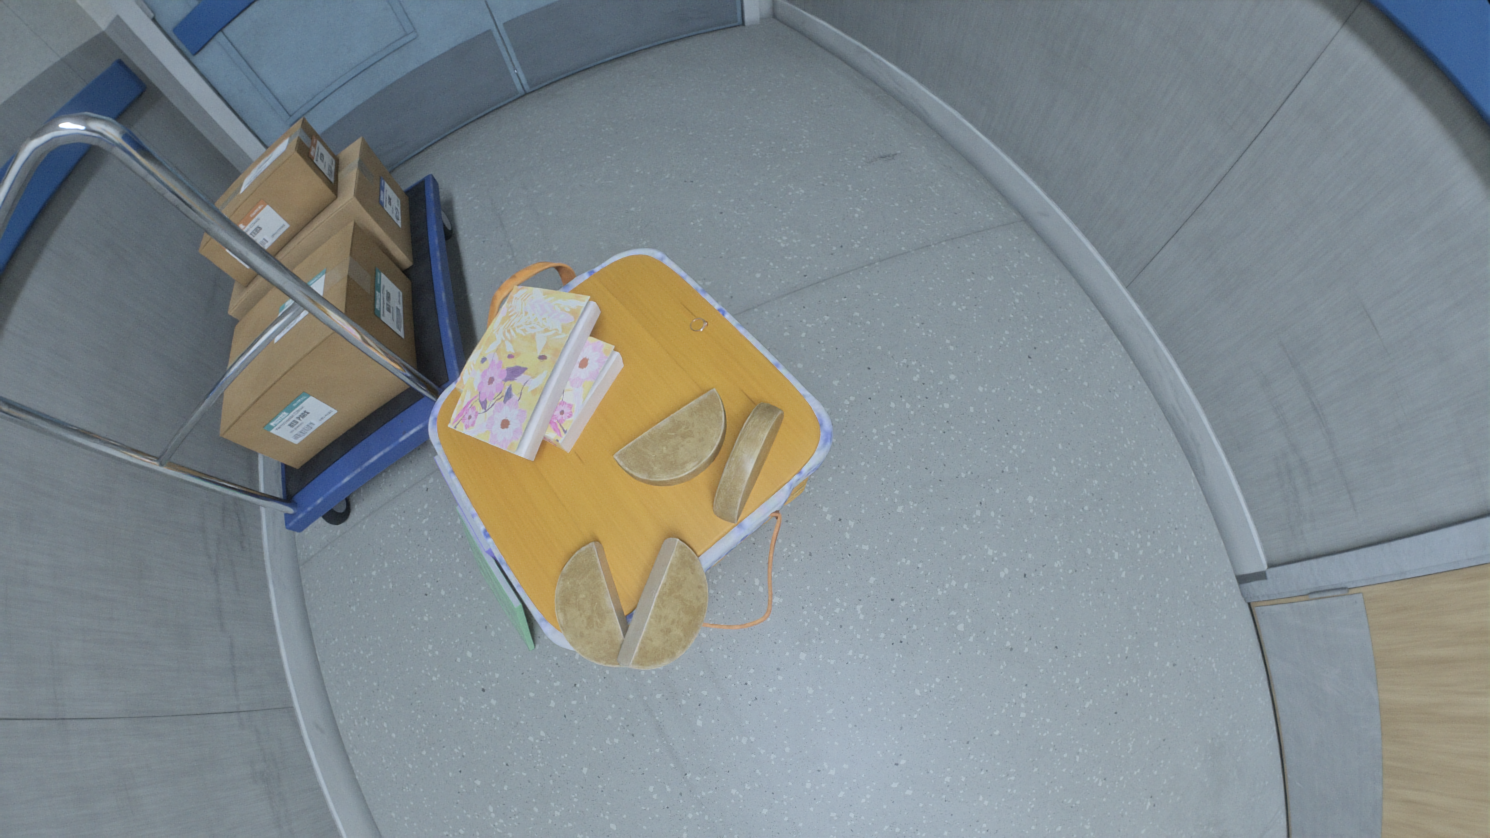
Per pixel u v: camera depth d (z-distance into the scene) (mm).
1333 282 286
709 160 965
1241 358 534
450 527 805
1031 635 713
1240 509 642
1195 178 442
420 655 757
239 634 577
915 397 809
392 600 782
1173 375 710
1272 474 544
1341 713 406
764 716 714
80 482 267
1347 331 295
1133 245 660
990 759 674
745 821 678
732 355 583
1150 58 360
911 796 671
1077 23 426
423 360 693
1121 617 705
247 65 433
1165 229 566
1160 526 732
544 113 1075
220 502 619
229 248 241
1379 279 204
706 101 1030
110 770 200
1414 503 236
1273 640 608
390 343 613
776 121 993
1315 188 240
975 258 871
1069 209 763
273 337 369
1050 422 788
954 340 830
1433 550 201
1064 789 648
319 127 774
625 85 1080
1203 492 736
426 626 768
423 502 819
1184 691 660
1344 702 401
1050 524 749
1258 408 535
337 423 647
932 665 715
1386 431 271
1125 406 787
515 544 547
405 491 827
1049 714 681
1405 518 258
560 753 713
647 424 569
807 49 1092
